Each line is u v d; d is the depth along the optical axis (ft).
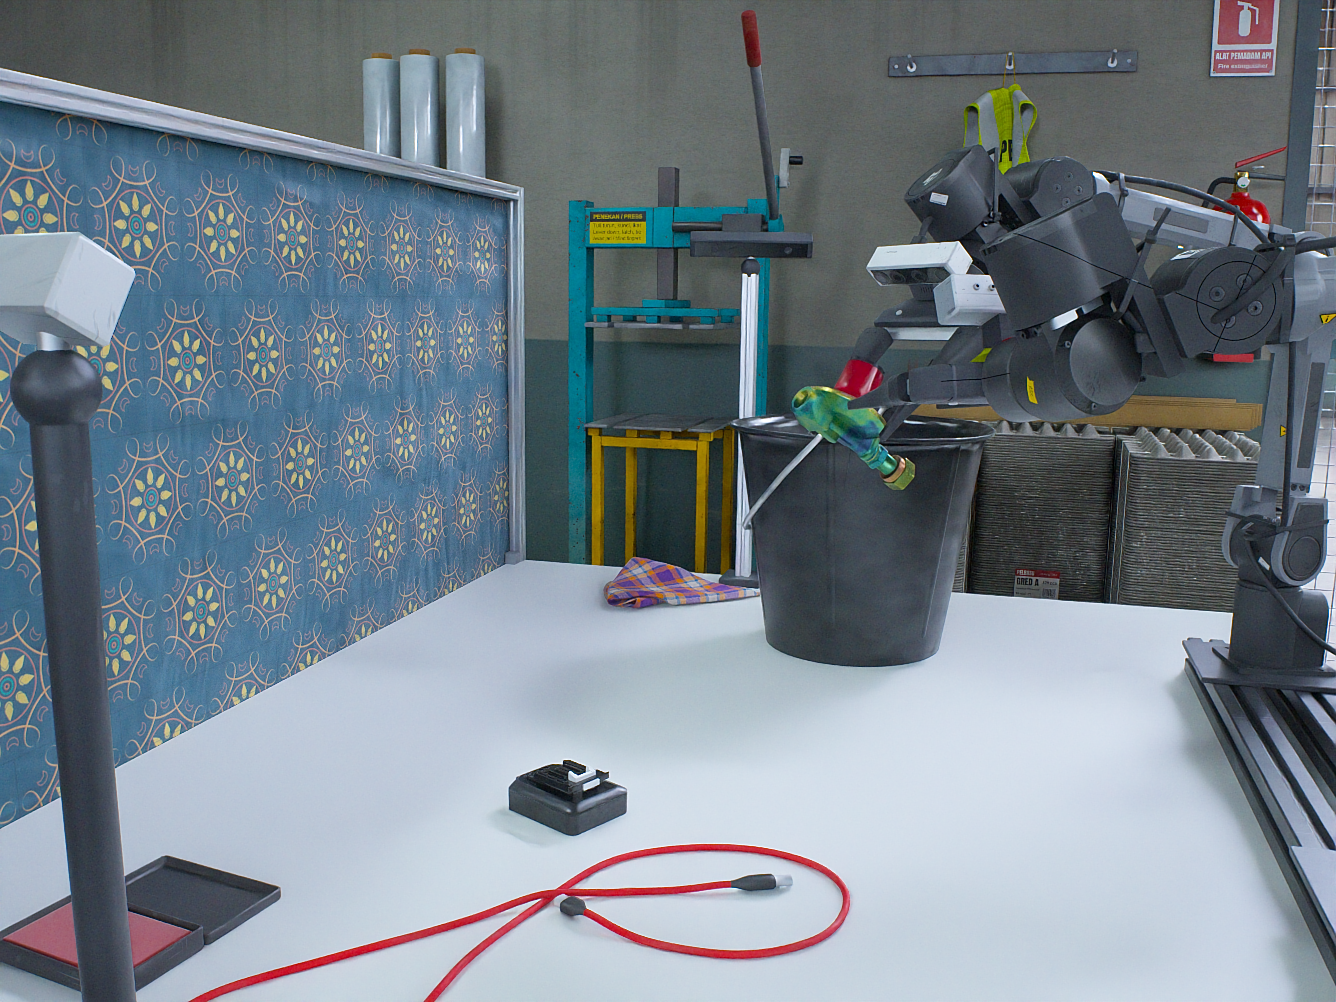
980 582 9.083
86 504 1.252
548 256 11.194
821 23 10.162
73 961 2.265
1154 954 2.440
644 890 2.673
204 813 3.053
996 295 2.410
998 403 2.379
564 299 11.219
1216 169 9.489
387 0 11.223
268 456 3.976
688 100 10.589
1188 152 9.526
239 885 2.659
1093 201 2.093
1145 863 2.848
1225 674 3.843
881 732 3.721
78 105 2.958
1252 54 9.259
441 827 3.006
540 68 10.917
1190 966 2.393
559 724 3.754
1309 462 3.786
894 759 3.501
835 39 10.152
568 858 2.852
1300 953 2.438
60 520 1.235
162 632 3.502
